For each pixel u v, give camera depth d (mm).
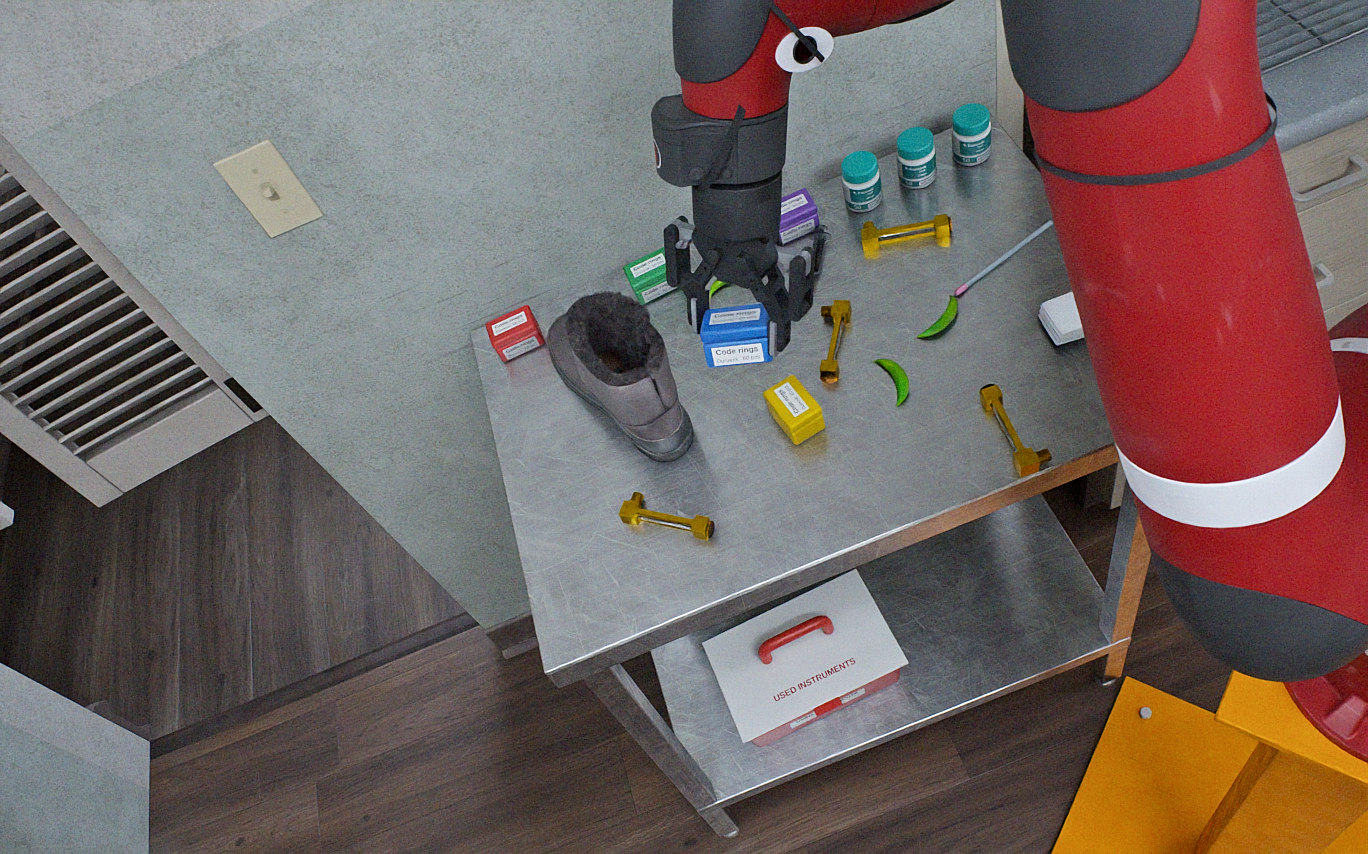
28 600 2508
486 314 1397
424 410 1502
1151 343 445
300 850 1958
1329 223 1349
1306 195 1238
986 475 1058
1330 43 1176
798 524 1082
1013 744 1732
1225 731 1645
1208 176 386
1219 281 413
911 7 748
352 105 1119
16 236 1192
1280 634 537
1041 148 437
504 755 1958
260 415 1515
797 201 1295
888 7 749
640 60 1178
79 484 1462
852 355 1188
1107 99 383
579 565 1124
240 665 2234
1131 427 492
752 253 853
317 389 1412
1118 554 1387
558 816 1865
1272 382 442
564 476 1198
